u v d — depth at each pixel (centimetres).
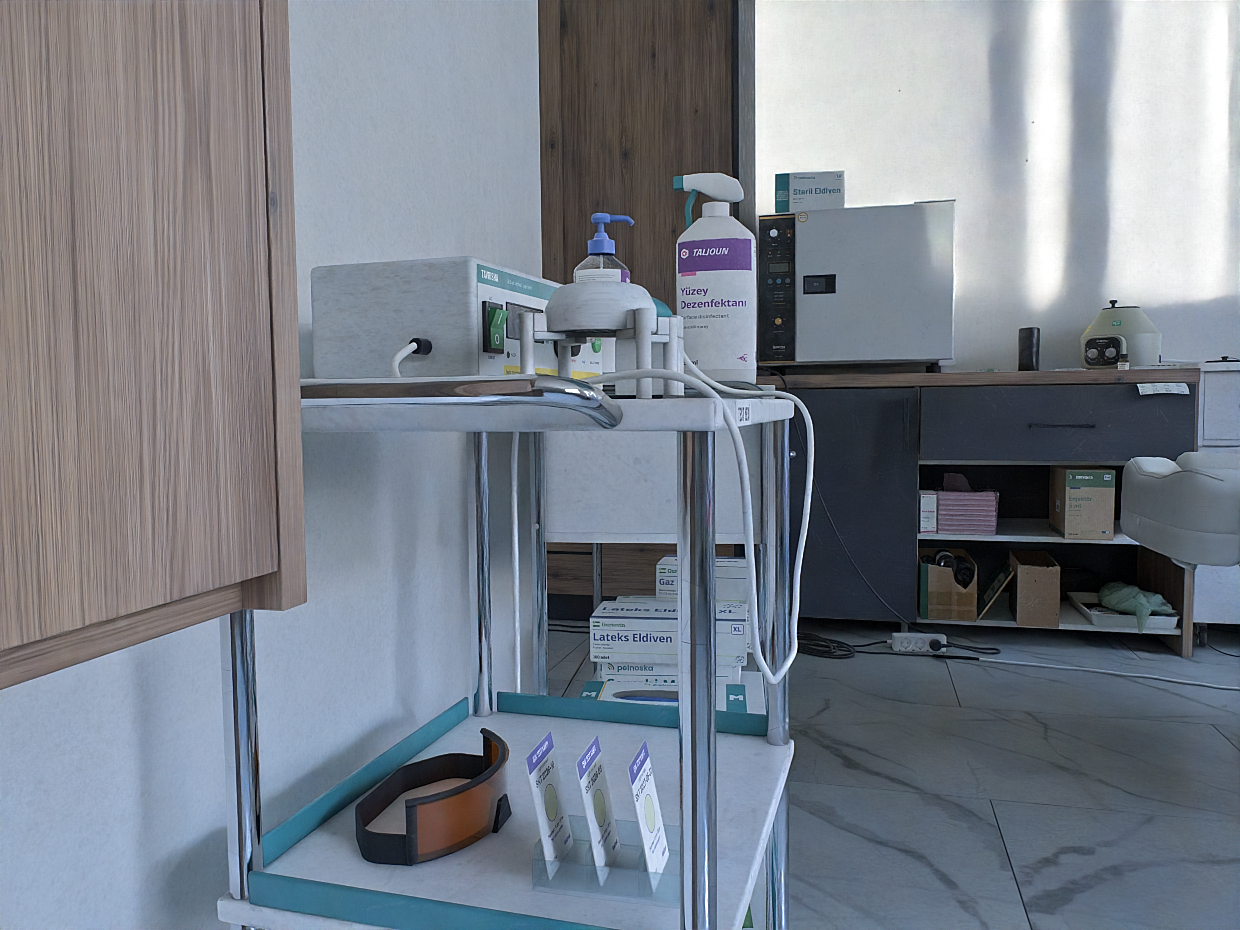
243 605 39.8
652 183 330.7
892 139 357.7
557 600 355.2
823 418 318.7
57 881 60.6
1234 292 331.4
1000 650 302.0
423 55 110.3
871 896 154.4
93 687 63.4
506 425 53.4
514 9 138.8
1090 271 342.9
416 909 57.2
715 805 52.5
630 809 74.6
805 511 79.2
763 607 156.8
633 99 330.6
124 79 30.7
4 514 26.4
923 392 303.7
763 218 329.1
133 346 31.1
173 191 32.9
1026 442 296.6
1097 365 322.7
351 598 95.4
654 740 89.8
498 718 96.6
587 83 334.5
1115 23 335.7
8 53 26.5
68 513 28.6
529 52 145.1
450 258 65.8
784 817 88.6
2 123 26.3
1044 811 185.6
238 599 39.5
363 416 56.1
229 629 60.4
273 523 38.5
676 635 131.7
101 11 29.7
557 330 59.1
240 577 36.5
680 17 324.5
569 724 94.6
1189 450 284.8
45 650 30.1
